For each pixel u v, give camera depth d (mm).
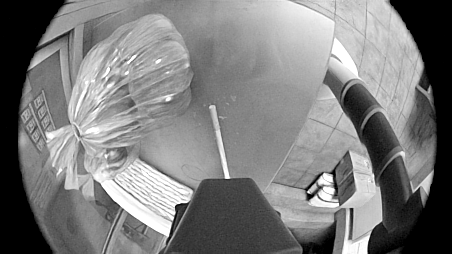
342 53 505
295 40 129
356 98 292
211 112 211
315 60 135
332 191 1199
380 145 173
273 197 1648
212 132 246
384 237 56
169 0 120
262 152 245
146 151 348
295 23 115
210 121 234
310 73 147
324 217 1631
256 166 269
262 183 297
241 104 202
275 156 242
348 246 922
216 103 211
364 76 680
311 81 153
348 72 364
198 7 127
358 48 568
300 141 1258
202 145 272
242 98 196
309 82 155
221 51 162
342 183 1074
